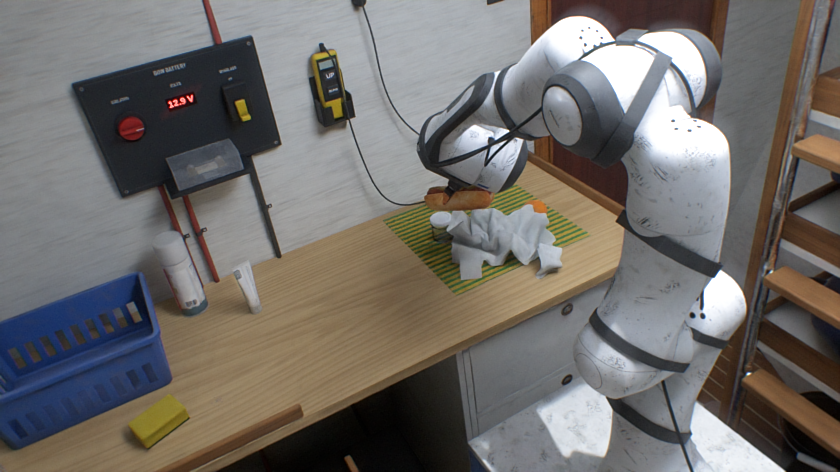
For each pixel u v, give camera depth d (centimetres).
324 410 122.5
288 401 124.6
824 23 102.0
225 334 142.9
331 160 160.6
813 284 124.6
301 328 141.4
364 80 155.1
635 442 93.8
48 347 146.7
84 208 137.7
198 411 125.3
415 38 156.4
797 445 169.2
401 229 168.1
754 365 221.5
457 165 108.4
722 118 226.0
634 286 78.6
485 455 113.6
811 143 111.4
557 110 71.0
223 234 155.7
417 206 176.5
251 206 155.9
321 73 145.3
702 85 73.5
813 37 103.8
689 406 89.5
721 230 73.5
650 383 81.6
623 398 92.7
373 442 177.7
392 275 152.8
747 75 221.9
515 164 108.7
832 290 133.4
